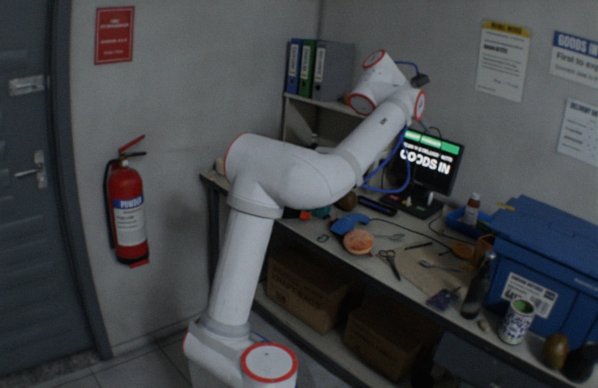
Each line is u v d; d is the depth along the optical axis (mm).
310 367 1927
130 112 1490
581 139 1199
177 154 1716
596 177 1181
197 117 1722
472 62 1468
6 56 1120
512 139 1419
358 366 1686
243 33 1722
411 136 1646
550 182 1331
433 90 1633
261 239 805
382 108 903
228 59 1722
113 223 1478
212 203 1817
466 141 1574
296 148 763
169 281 1912
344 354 1754
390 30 1711
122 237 1487
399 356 1551
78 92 1304
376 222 1491
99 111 1394
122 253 1518
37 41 1196
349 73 1886
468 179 1603
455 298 1065
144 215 1538
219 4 1581
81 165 1412
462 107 1552
